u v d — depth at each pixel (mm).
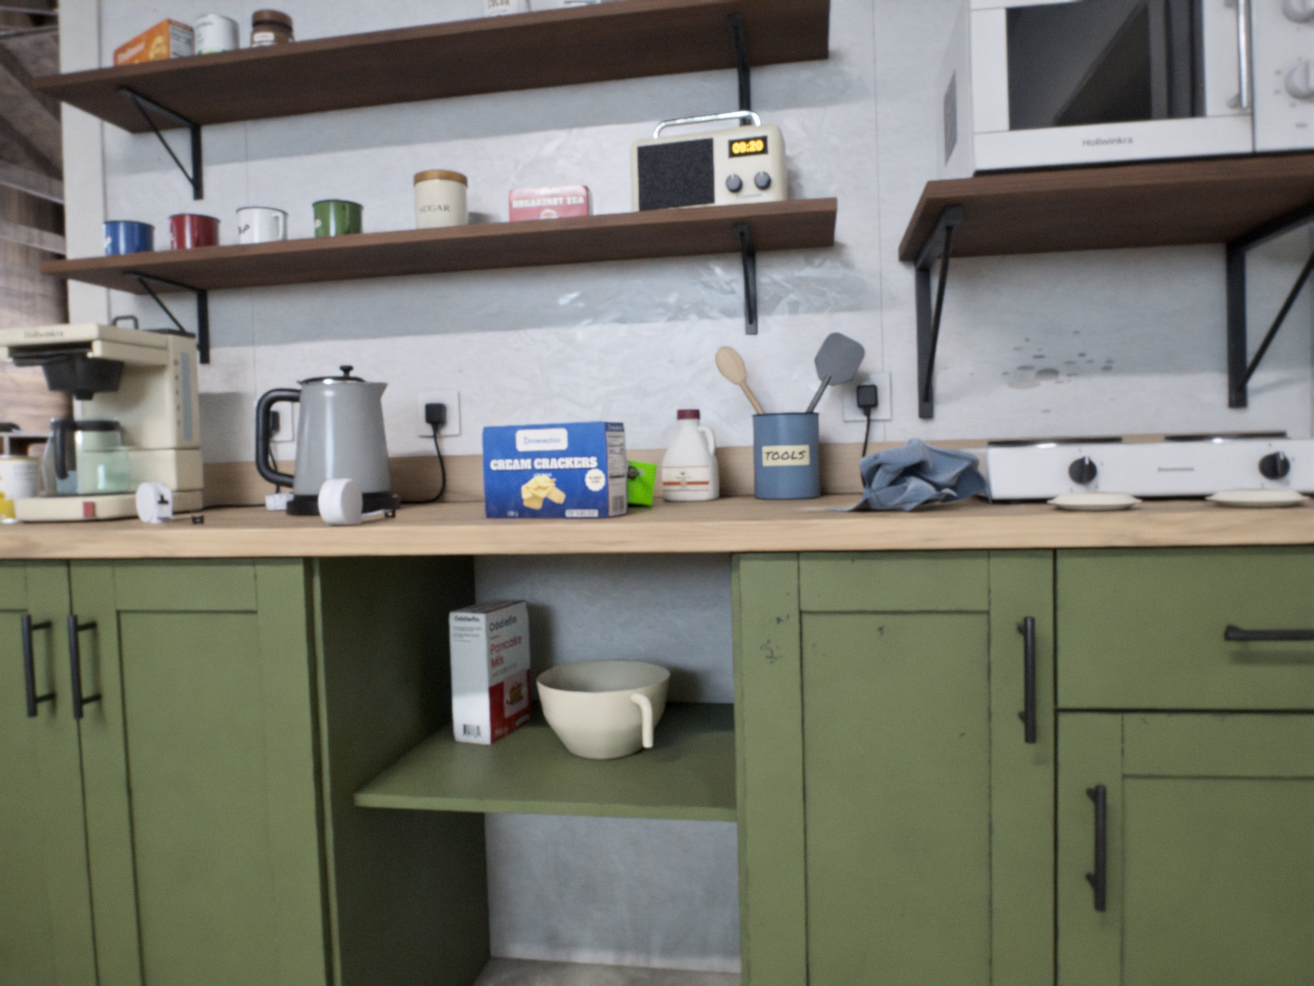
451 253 1574
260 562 1189
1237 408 1511
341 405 1441
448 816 1595
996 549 1035
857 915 1085
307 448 1440
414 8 1724
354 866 1265
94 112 1712
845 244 1609
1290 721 987
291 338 1795
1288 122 1130
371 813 1319
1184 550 998
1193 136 1150
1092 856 1028
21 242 7504
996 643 1037
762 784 1089
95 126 1838
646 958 1727
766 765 1088
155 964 1253
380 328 1763
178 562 1210
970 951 1064
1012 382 1571
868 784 1076
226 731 1217
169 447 1568
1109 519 992
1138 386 1536
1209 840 1014
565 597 1723
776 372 1639
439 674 1574
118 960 1254
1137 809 1026
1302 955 1001
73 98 1641
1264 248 1493
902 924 1076
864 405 1583
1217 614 995
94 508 1411
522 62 1573
